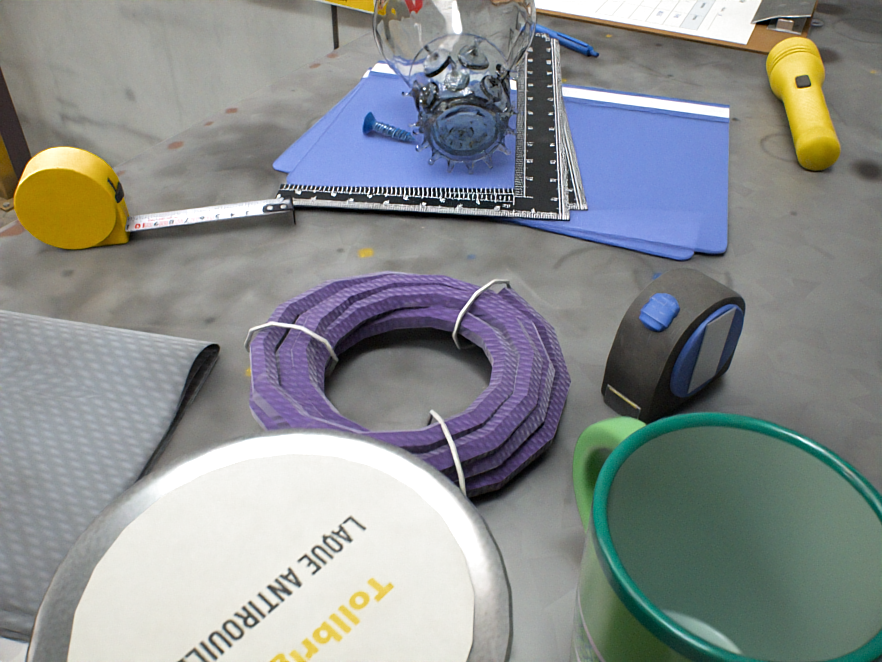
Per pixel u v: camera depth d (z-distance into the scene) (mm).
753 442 261
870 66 764
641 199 563
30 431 389
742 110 685
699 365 391
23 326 428
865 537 239
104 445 383
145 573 191
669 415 411
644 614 208
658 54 777
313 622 182
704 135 634
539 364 390
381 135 628
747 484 272
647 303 380
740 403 418
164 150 616
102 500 359
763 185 589
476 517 204
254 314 467
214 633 180
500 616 183
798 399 421
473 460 351
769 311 477
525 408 367
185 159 605
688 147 619
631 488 265
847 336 460
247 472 215
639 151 613
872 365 442
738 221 551
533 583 336
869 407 417
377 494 210
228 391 419
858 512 241
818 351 450
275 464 217
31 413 398
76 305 471
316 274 498
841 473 245
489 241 528
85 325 436
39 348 418
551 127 631
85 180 484
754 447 262
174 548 196
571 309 475
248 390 420
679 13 855
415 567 194
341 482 213
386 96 679
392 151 610
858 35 826
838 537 251
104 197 493
